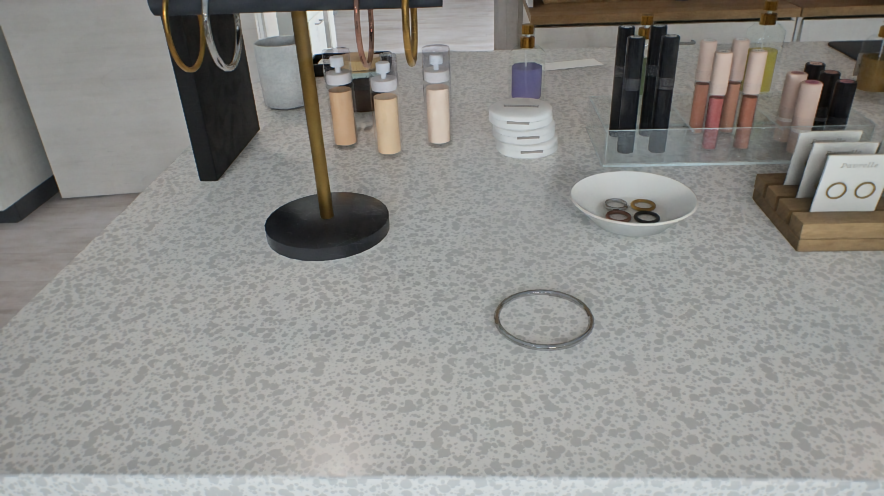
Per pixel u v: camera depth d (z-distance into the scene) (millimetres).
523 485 349
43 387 425
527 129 708
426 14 6198
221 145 713
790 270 513
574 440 370
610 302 484
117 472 362
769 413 382
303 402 404
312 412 397
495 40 2675
